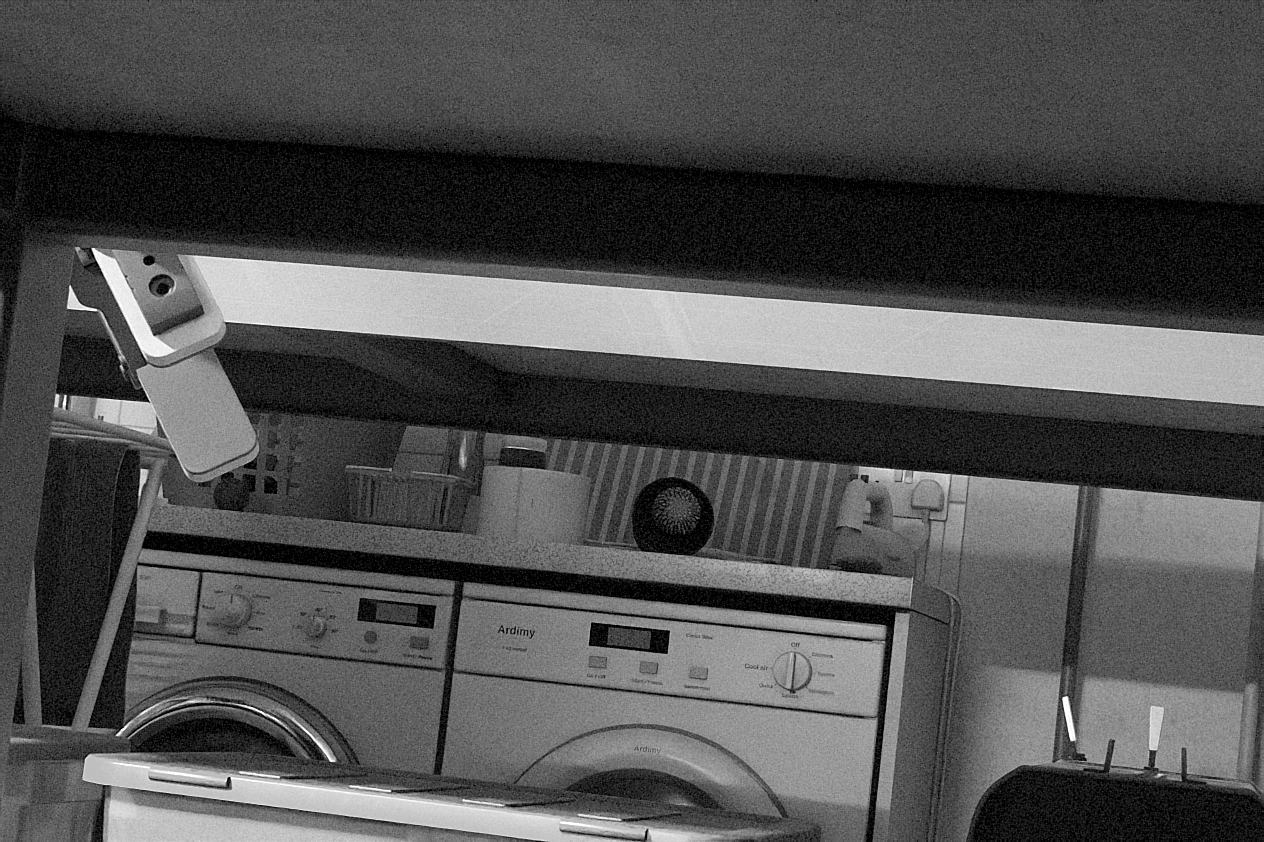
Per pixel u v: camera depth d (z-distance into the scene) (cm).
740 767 348.4
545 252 47.2
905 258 45.7
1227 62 35.4
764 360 108.6
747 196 46.5
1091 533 400.8
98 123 48.9
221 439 72.0
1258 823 194.5
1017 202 45.4
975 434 150.5
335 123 46.4
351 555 381.6
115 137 49.5
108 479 269.7
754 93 40.4
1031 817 198.1
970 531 404.9
